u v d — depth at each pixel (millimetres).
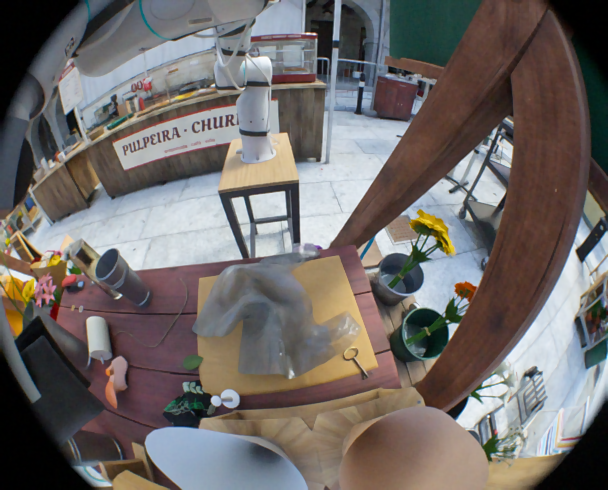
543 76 57
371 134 2932
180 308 429
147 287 429
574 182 69
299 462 144
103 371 263
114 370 251
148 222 1591
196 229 1550
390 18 326
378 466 140
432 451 115
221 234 1525
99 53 54
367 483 104
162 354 346
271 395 327
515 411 560
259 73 550
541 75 59
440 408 258
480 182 2310
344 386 344
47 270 403
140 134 1434
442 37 250
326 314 447
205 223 1596
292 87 1532
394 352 796
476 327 213
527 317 131
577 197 69
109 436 131
